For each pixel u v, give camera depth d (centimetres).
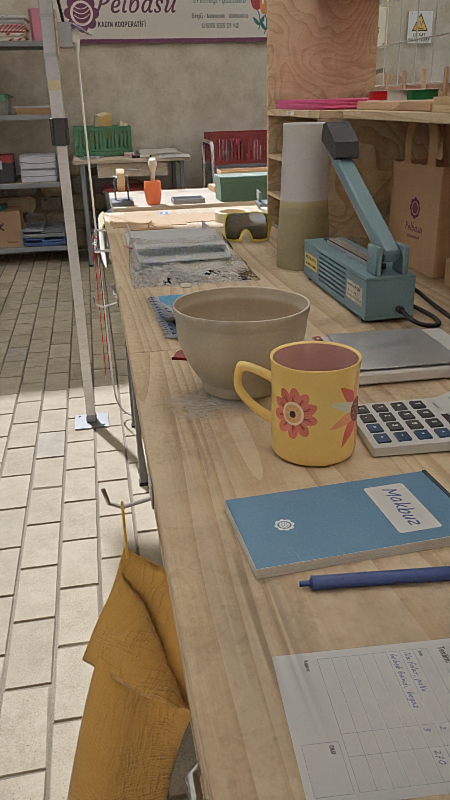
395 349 90.8
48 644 151.2
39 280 462.6
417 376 85.6
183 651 45.2
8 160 479.6
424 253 136.9
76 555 180.5
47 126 516.3
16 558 180.0
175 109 528.2
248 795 35.7
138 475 218.4
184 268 147.4
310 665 43.7
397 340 94.1
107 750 75.5
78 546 184.2
